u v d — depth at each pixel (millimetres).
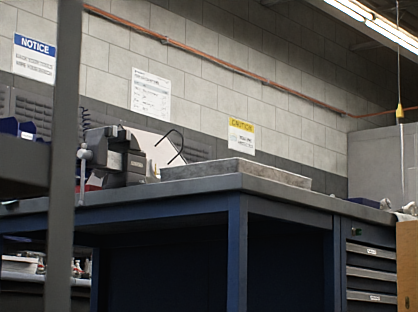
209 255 3371
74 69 1093
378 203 3299
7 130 5399
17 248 5615
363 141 8847
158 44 6877
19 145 1020
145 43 6762
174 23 7051
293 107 8257
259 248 3242
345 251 3066
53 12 6070
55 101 1064
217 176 2660
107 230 3543
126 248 3625
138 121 6614
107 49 6438
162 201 2811
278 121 8043
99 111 6313
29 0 5916
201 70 7256
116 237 3612
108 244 3632
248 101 7717
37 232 3415
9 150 1008
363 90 9323
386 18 7518
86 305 5320
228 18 7614
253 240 3263
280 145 8028
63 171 1063
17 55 5785
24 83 5811
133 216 2874
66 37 1088
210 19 7418
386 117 9659
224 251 3333
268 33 8062
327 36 8865
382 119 9584
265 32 8026
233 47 7627
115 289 3626
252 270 3245
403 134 8601
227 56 7548
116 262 3646
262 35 7985
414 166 8481
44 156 1047
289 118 8186
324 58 8777
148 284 3527
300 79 8399
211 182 2670
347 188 8866
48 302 1025
